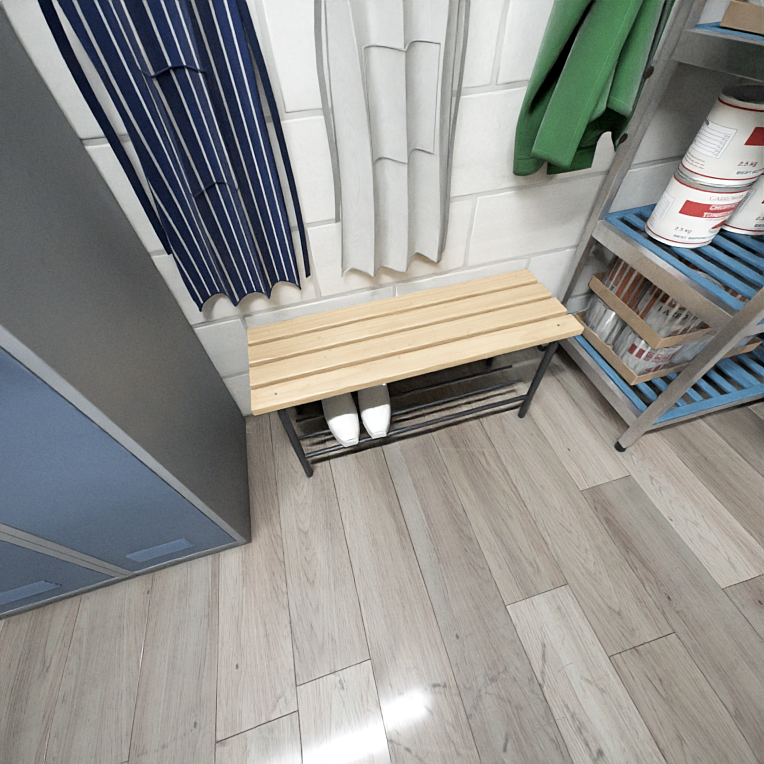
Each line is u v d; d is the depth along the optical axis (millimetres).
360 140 724
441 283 1128
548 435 1237
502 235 1058
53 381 457
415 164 813
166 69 573
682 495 1090
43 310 454
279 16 606
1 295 399
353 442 1083
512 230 1055
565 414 1288
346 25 585
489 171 903
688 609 913
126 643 916
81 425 525
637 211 1079
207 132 660
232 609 950
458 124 803
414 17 623
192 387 883
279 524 1085
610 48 612
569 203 1040
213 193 739
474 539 1035
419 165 814
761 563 972
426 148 774
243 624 928
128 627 937
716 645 868
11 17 534
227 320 1016
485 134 834
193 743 798
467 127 813
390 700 825
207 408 954
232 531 936
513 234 1066
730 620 897
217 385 1087
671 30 773
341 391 880
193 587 987
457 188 913
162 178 696
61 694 861
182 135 633
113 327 599
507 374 1415
